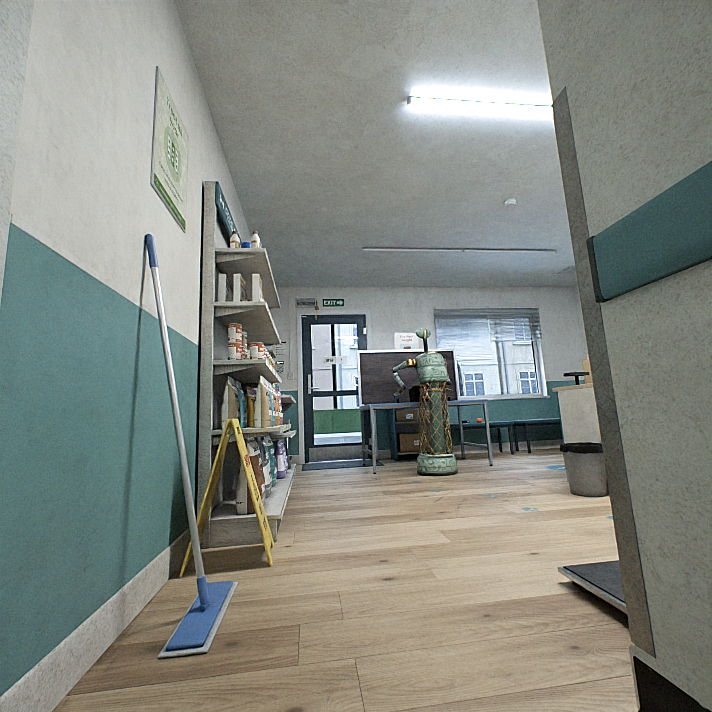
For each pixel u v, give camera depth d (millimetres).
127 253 1199
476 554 1558
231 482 2499
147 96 1385
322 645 983
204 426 1878
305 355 5314
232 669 904
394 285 5579
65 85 906
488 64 2090
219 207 2119
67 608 865
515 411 5564
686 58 607
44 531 797
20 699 714
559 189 3320
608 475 785
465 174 3049
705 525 596
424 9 1791
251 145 2619
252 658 942
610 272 743
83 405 945
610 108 759
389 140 2633
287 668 898
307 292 5471
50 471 820
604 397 791
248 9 1755
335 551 1670
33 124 795
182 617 1159
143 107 1347
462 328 5632
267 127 2465
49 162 842
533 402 5624
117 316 1125
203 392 1905
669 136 639
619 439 755
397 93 2251
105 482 1037
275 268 4753
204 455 1855
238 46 1925
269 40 1902
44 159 826
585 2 819
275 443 4831
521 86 2243
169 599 1283
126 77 1222
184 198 1754
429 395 3724
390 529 1955
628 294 728
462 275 5300
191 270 1861
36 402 783
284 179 3005
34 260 788
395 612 1130
